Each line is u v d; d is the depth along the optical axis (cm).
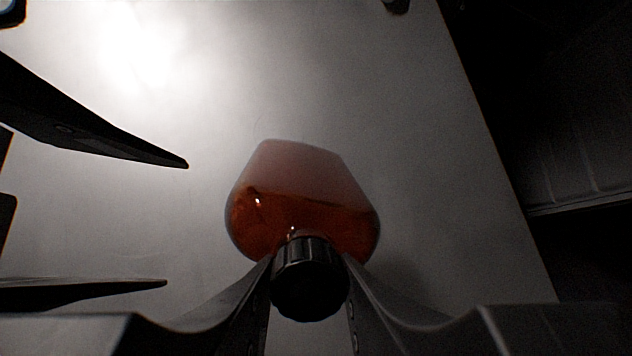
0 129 14.8
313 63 46.3
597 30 88.1
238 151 42.6
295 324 37.2
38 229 39.5
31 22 47.2
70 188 40.9
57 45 46.3
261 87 45.1
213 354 6.3
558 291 120.2
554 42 110.3
